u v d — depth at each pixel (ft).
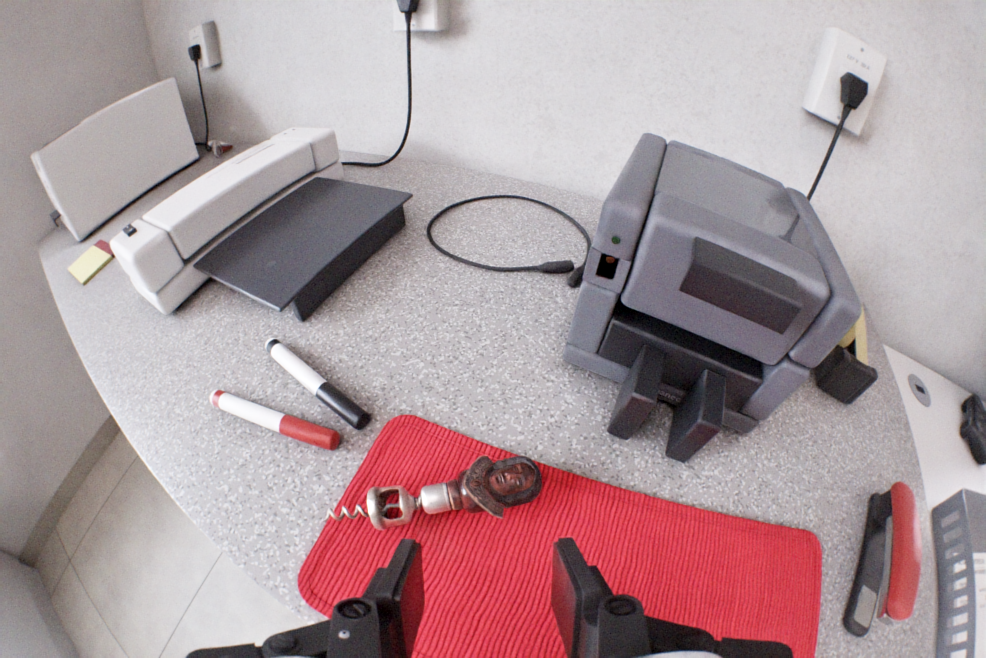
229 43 1.878
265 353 1.027
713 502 0.766
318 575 0.613
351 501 0.741
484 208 1.660
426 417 0.922
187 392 0.895
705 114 1.330
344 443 0.852
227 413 0.868
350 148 2.268
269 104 2.214
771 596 0.566
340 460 0.820
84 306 1.116
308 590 0.586
